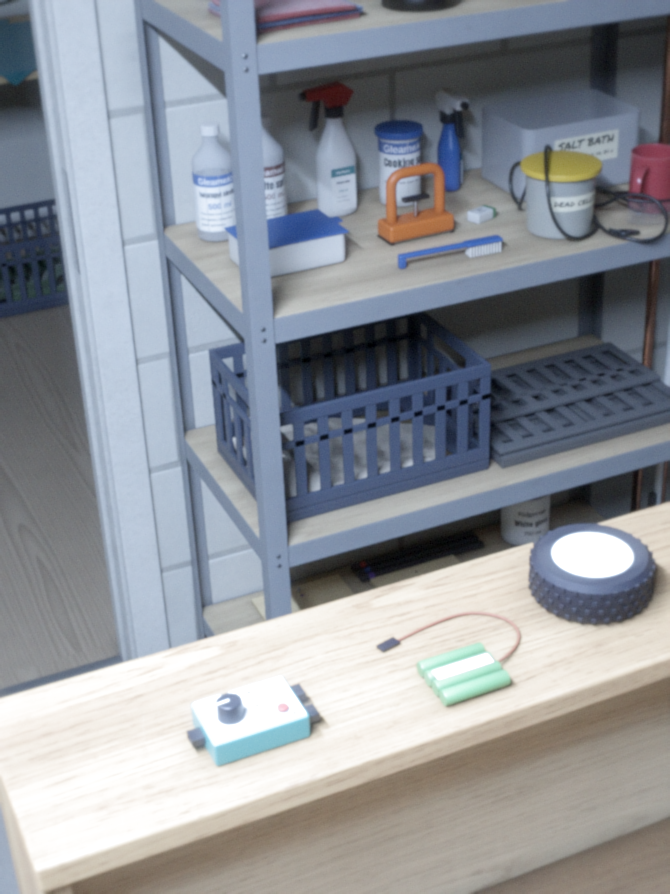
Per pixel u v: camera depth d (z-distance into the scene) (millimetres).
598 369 2695
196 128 2377
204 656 943
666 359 2791
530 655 931
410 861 1093
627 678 917
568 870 1162
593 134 2451
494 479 2435
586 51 2626
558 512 3076
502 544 2976
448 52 2509
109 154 2318
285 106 2426
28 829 809
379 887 1092
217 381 2457
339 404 2273
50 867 785
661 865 1162
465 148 2610
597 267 2286
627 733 1133
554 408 2593
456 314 2769
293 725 858
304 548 2292
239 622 2773
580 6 2059
